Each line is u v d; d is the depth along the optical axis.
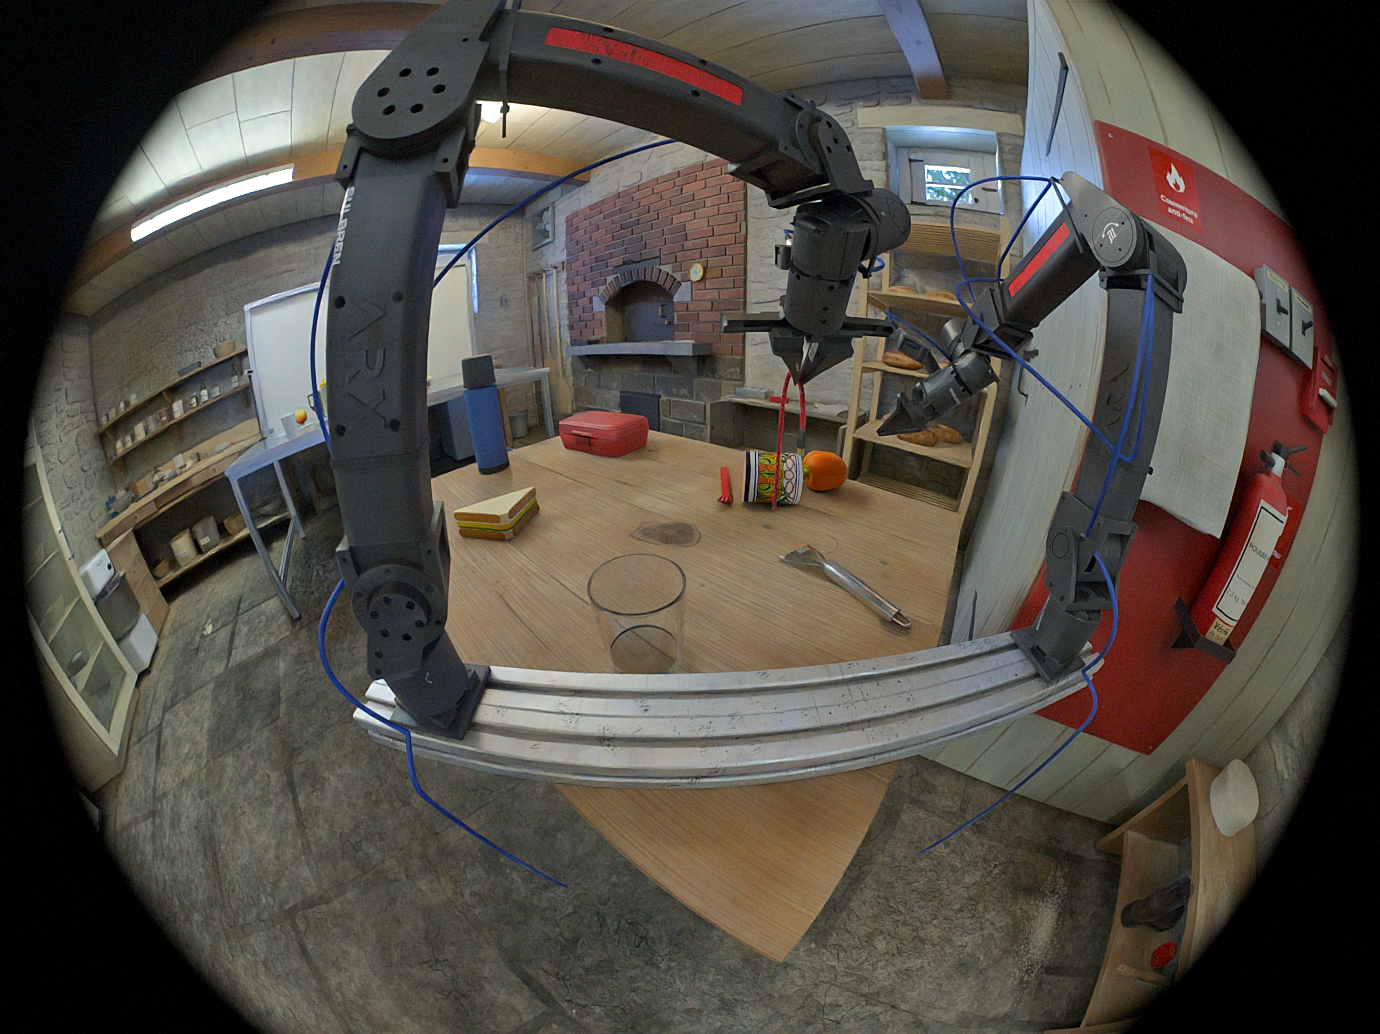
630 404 3.094
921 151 1.174
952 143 1.001
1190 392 0.182
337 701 0.904
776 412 2.253
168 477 0.873
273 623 1.146
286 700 0.819
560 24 0.066
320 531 2.019
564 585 0.436
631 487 0.689
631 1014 0.302
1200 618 0.215
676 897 0.158
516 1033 0.202
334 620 1.266
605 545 0.513
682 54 0.101
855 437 1.626
